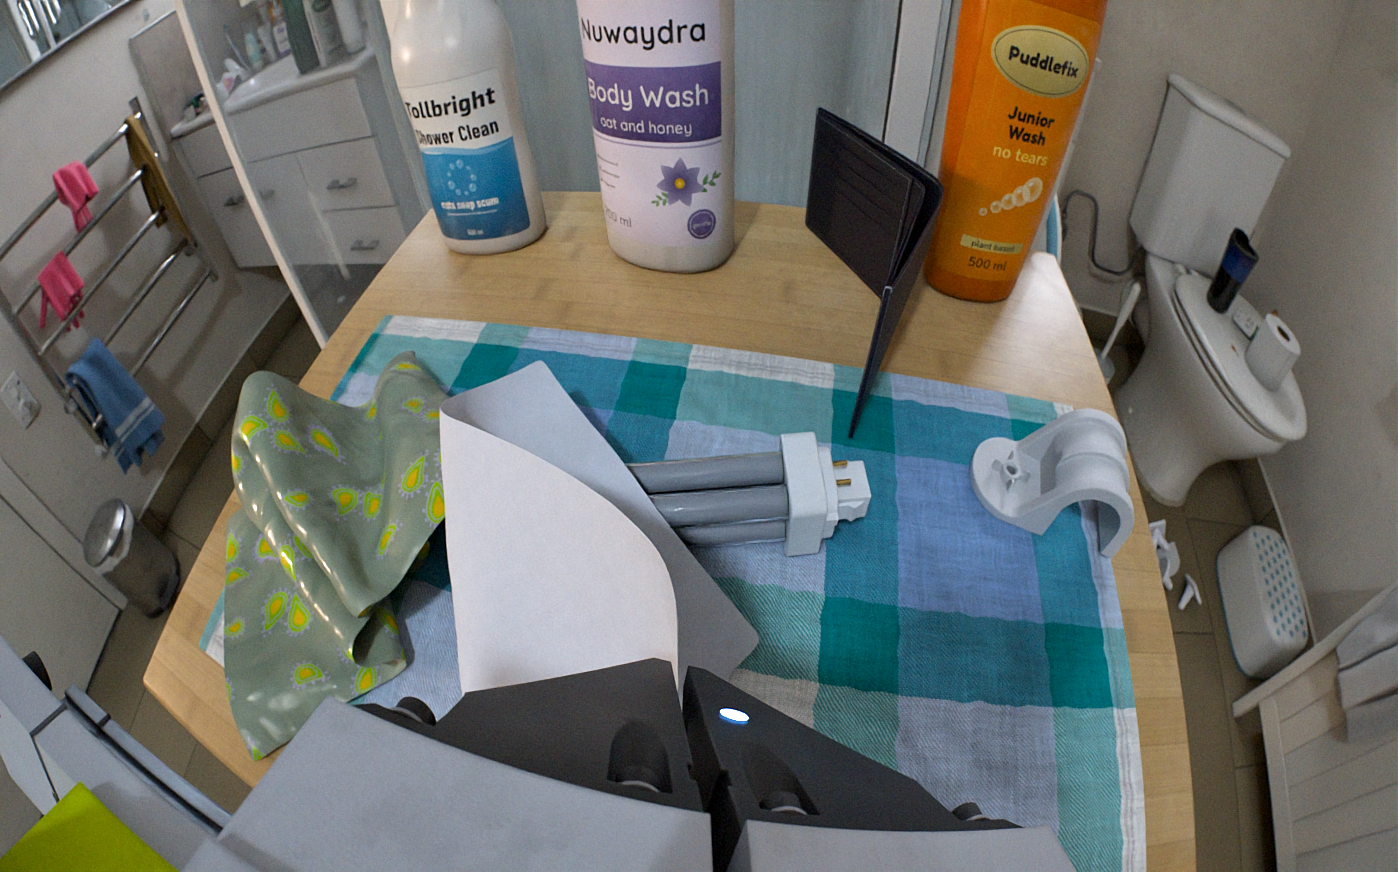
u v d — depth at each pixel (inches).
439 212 13.66
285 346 64.42
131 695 34.76
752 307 12.37
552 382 9.31
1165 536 40.46
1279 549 31.92
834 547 8.73
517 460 6.05
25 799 22.51
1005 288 11.83
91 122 29.63
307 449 8.69
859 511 8.30
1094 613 7.50
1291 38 23.99
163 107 38.38
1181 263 40.46
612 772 2.40
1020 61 8.00
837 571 8.47
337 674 7.40
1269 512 36.84
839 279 12.87
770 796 2.25
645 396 10.88
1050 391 10.47
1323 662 20.03
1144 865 4.98
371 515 8.54
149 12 32.30
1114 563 8.00
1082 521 8.54
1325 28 21.00
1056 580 7.95
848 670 7.52
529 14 47.44
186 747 32.85
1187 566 38.24
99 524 33.75
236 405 58.15
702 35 9.23
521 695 2.76
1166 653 6.85
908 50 13.60
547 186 61.96
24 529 27.36
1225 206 34.16
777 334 11.80
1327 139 25.46
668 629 4.96
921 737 6.83
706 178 11.40
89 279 33.87
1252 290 41.14
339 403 10.57
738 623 7.71
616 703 3.08
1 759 20.81
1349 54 19.93
